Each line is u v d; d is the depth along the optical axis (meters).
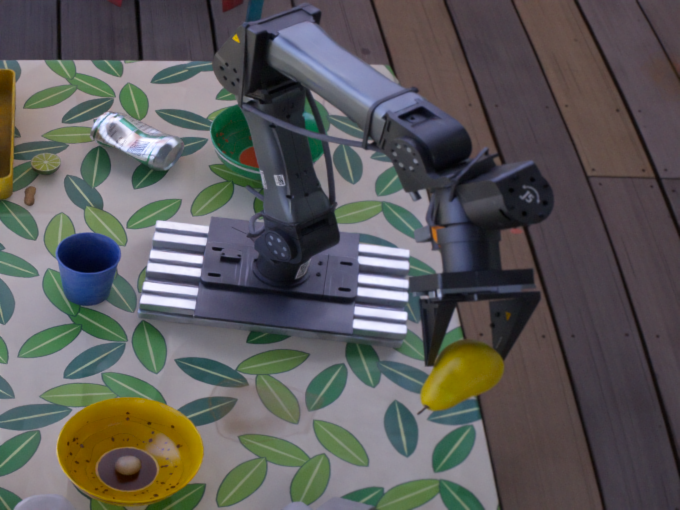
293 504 1.420
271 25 1.330
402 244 1.740
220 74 1.418
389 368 1.602
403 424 1.546
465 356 1.243
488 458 1.514
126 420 1.516
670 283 2.611
